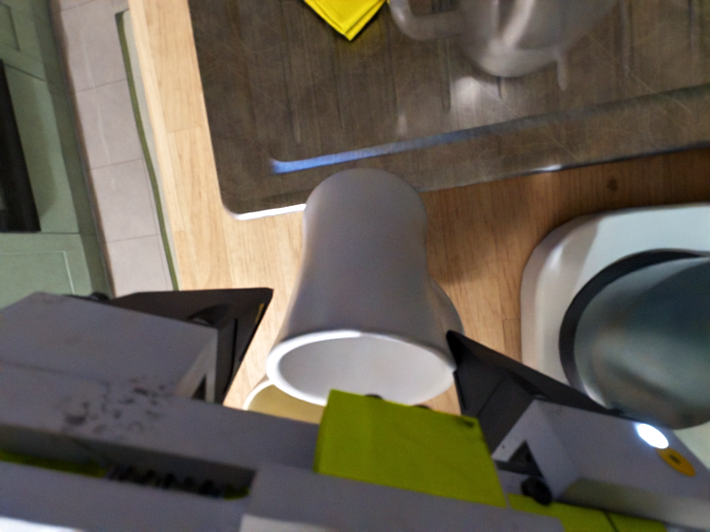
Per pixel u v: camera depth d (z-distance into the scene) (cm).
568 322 21.6
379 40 26.0
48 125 118.5
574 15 23.4
